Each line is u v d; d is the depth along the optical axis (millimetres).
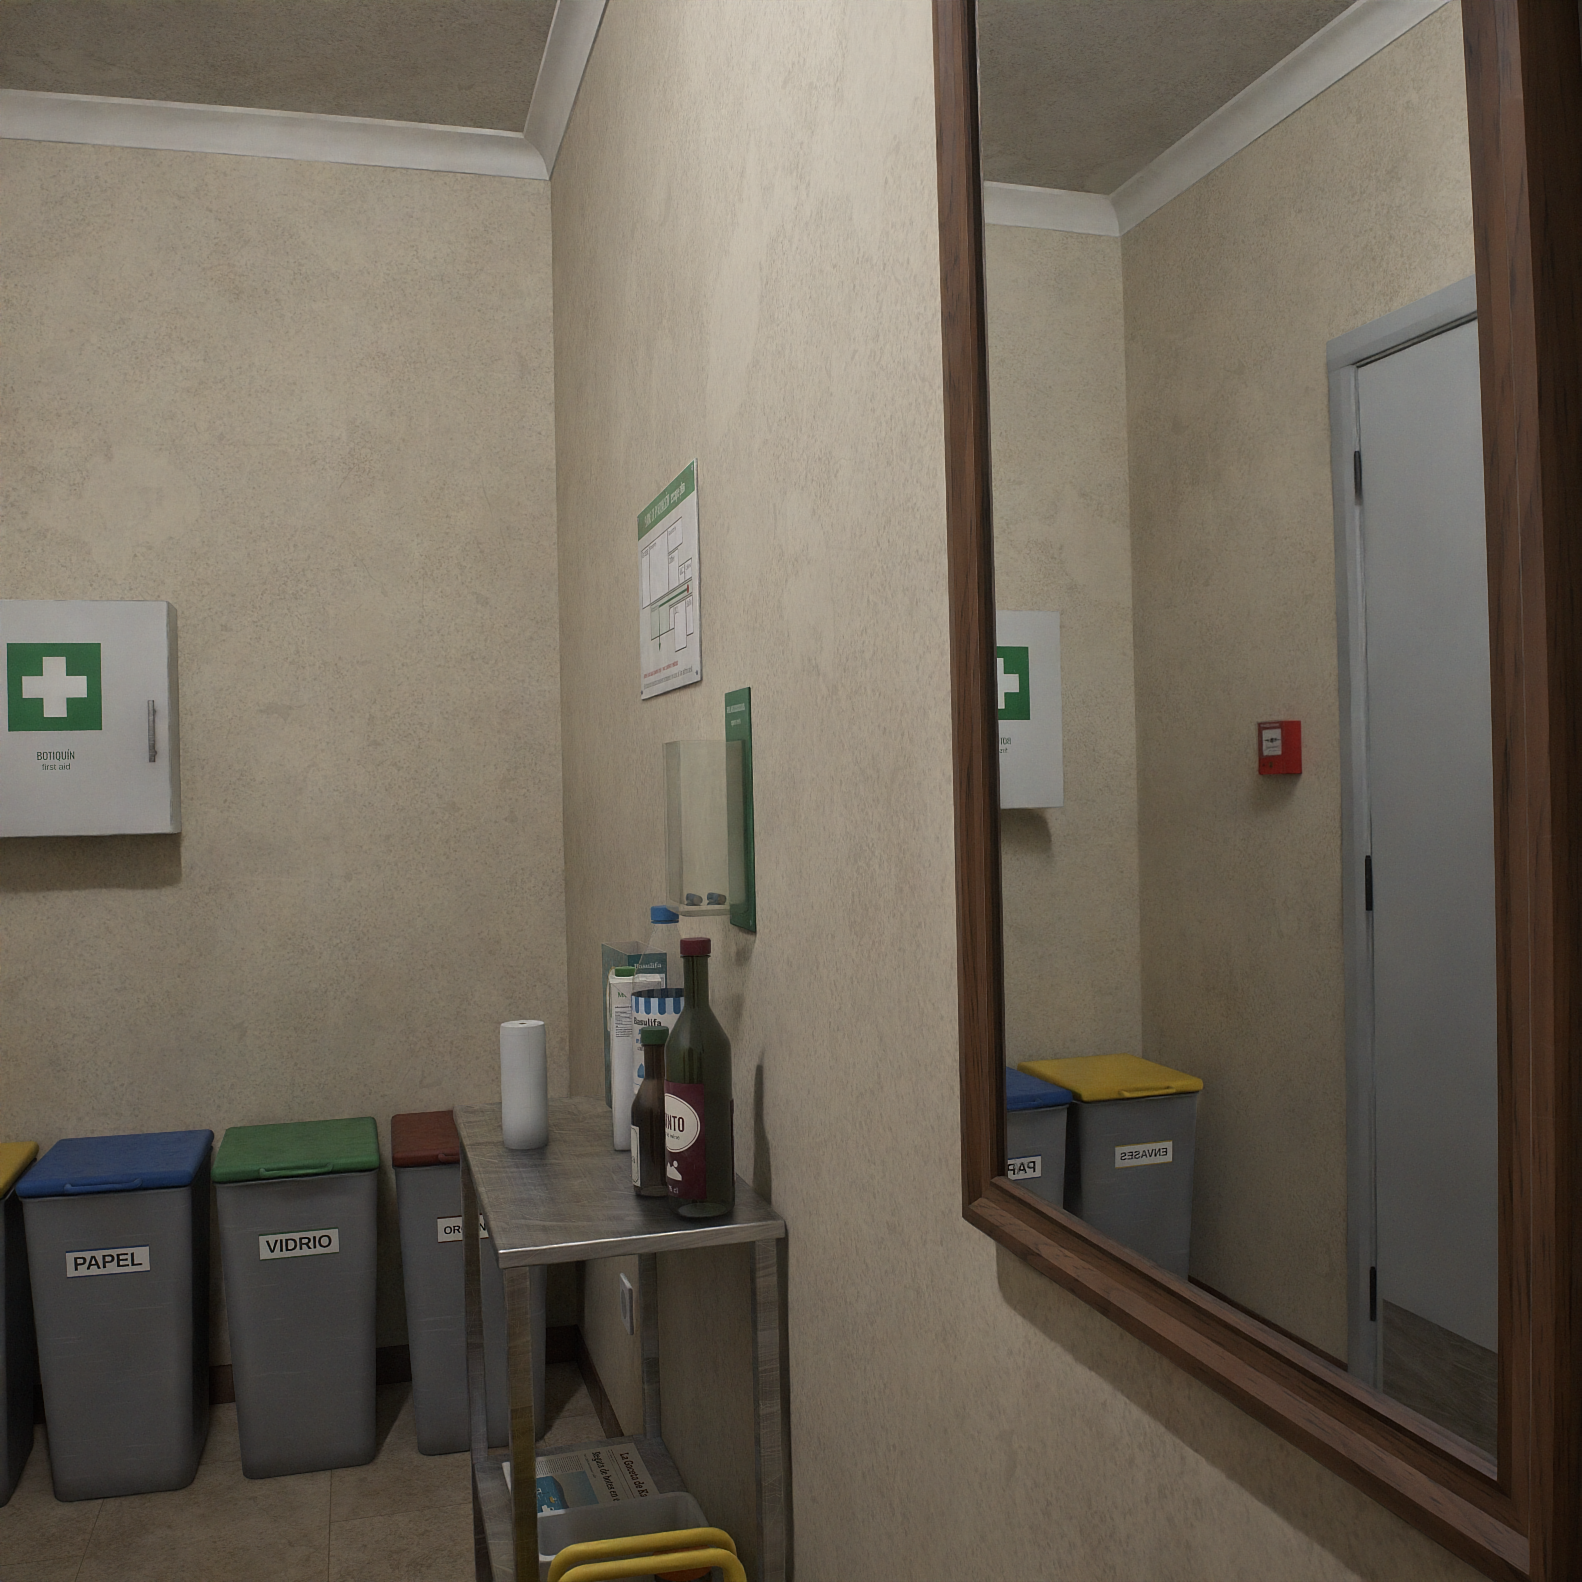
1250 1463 733
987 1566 1056
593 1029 2822
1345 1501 659
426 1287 2686
